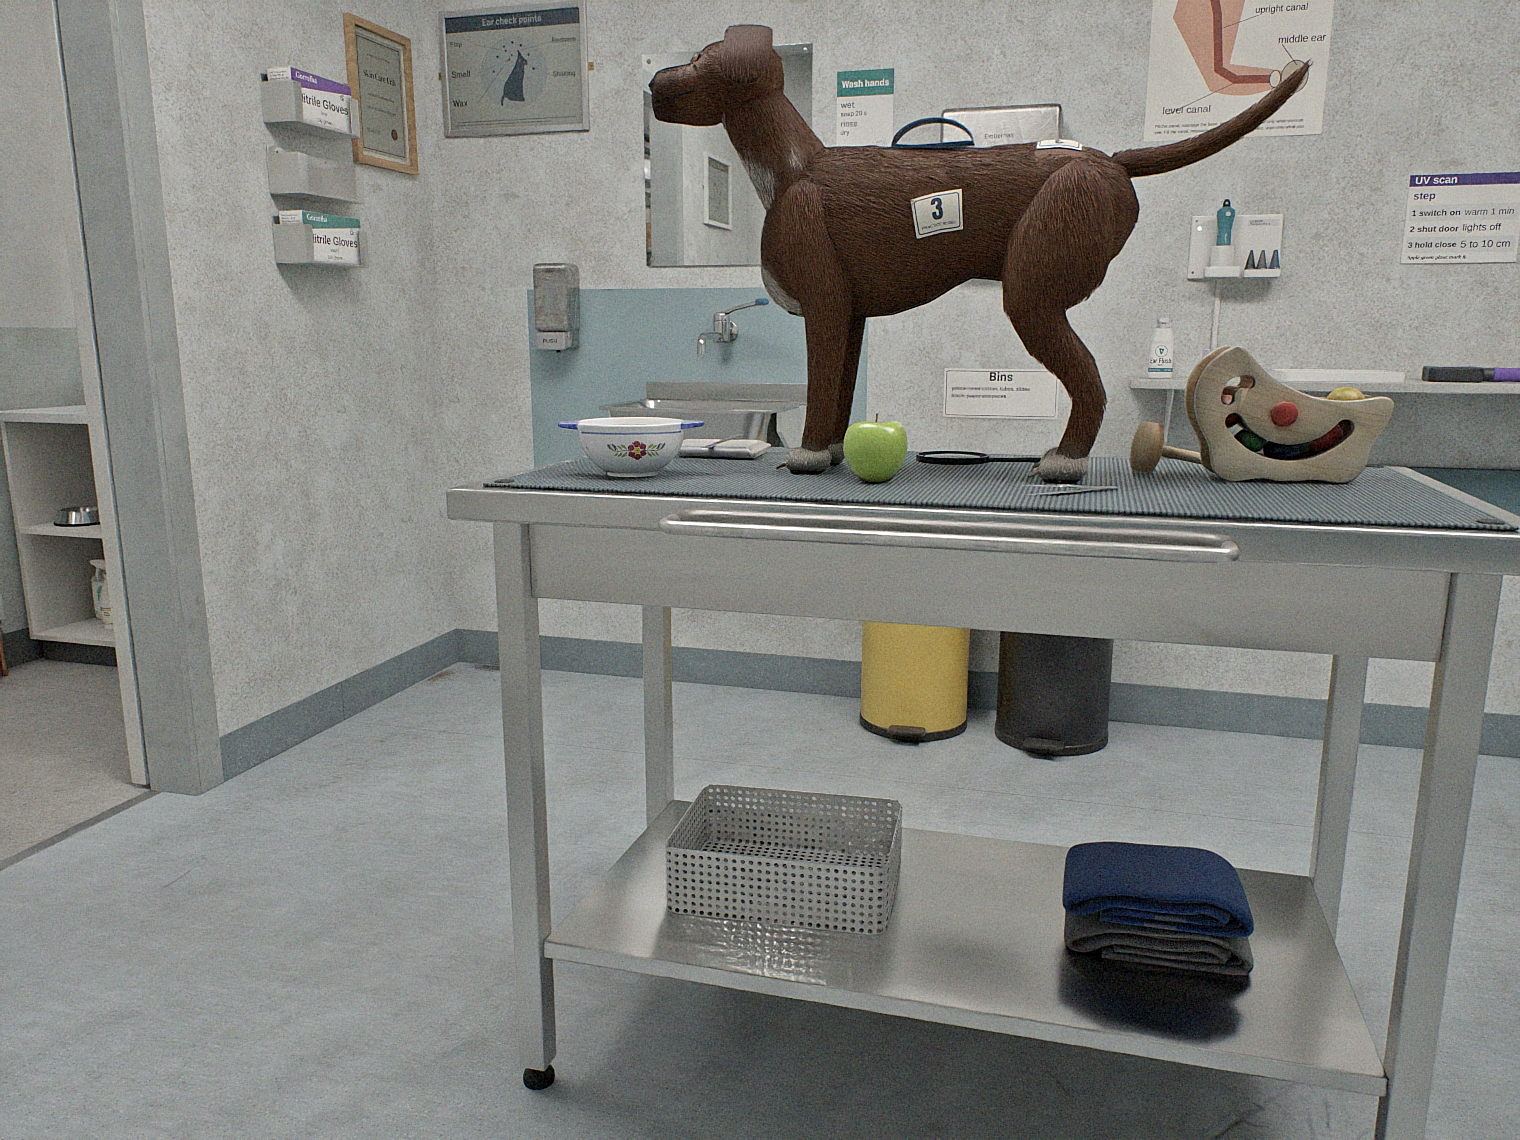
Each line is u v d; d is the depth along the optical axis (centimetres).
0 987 182.0
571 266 319.5
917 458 163.6
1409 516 115.5
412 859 226.4
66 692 330.9
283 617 282.2
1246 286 277.9
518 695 145.7
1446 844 118.0
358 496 308.3
